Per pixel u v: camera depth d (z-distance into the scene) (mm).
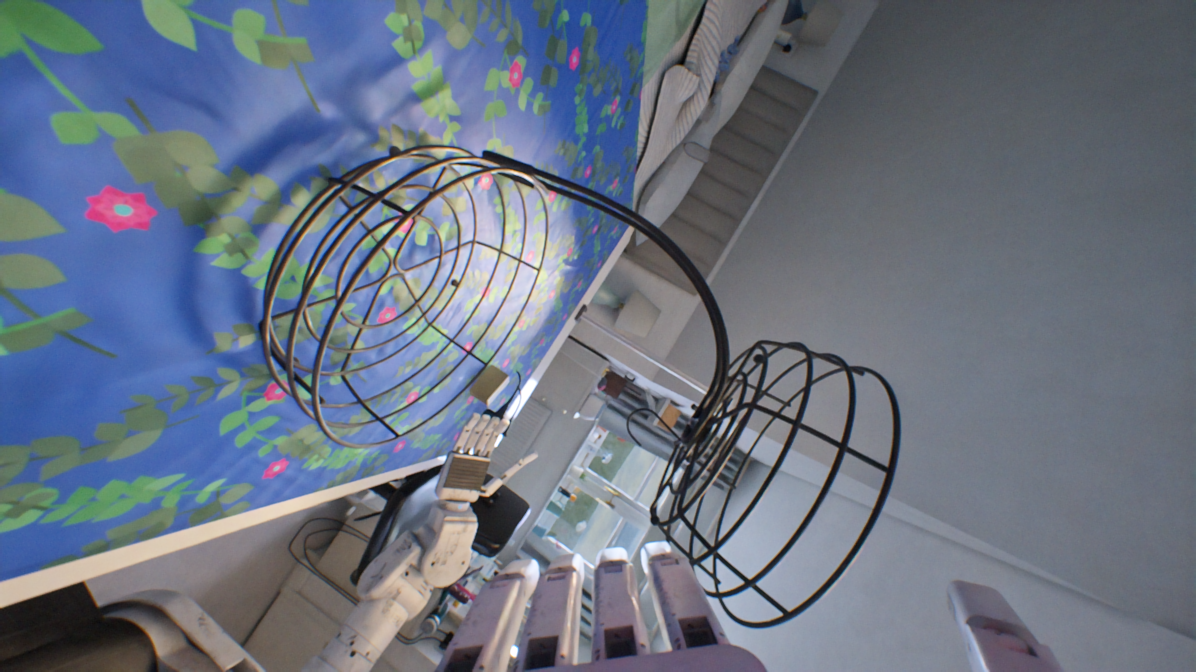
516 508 1585
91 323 206
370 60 259
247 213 243
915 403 1291
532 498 3231
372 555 1388
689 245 2267
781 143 2364
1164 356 979
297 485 437
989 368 1205
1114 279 1115
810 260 1890
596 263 1101
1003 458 1082
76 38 155
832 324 1639
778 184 2346
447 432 772
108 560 287
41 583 254
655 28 947
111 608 452
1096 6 1564
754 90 2432
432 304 457
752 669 78
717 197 2309
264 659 2051
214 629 443
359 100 267
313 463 441
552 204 632
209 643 427
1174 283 1031
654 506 338
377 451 559
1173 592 808
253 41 202
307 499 470
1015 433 1091
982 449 1121
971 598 113
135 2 163
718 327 307
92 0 154
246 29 197
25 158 160
